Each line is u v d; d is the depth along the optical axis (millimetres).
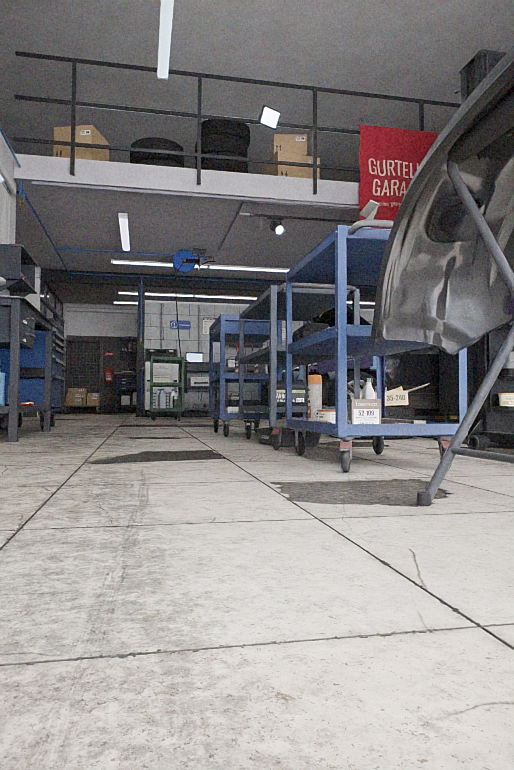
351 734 426
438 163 1381
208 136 6575
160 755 400
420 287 1725
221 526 1142
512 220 1693
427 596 732
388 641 593
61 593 738
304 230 7474
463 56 6687
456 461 2455
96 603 701
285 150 6821
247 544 997
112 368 13113
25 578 800
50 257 8925
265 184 6280
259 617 658
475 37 6339
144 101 7717
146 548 967
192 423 6854
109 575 815
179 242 8059
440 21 6077
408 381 6654
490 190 1610
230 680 508
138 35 6330
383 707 464
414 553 942
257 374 4124
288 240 7936
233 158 6180
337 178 10328
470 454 1318
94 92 7498
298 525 1154
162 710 458
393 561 894
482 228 1407
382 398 2851
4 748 407
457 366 6118
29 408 3962
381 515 1262
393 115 8062
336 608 688
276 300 2992
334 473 2015
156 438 3932
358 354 2766
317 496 1540
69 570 839
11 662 541
